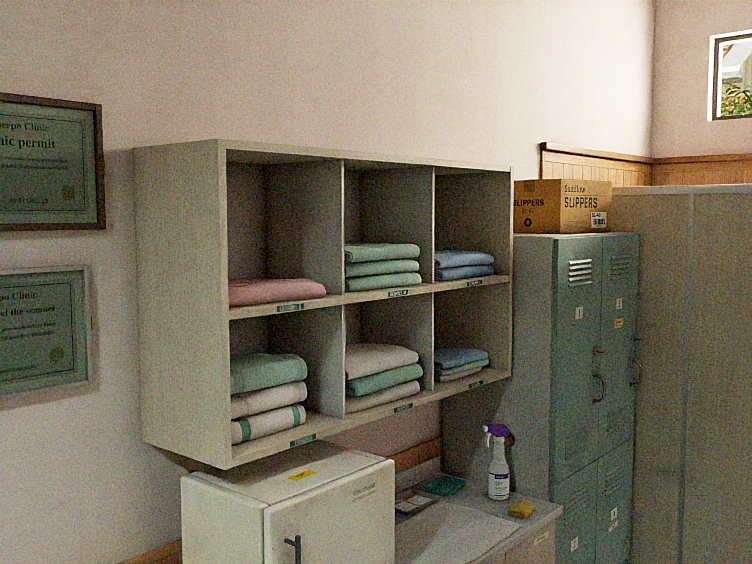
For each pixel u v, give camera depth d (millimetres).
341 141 2260
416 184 2177
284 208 1987
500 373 2434
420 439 2654
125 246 1724
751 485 2740
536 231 2724
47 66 1563
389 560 1855
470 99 2783
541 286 2429
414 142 2536
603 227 2859
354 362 1980
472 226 2522
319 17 2162
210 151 1534
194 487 1703
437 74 2616
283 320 2019
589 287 2582
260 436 1727
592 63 3565
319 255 1913
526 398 2493
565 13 3327
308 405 1977
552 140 3296
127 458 1757
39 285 1566
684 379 2871
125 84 1702
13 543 1561
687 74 4051
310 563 1638
